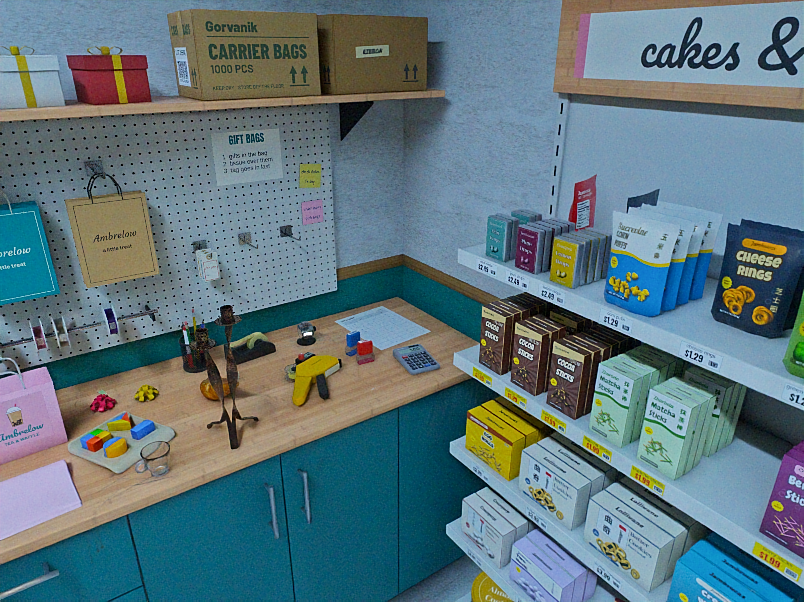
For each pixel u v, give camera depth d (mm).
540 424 1464
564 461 1332
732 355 890
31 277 1399
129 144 1532
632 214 1052
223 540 1443
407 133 2043
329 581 1724
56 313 1567
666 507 1198
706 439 1090
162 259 1682
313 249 1961
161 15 1512
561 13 1304
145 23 1497
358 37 1563
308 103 1530
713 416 1068
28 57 1207
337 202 2002
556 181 1458
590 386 1197
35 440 1384
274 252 1881
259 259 1859
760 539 911
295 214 1879
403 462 1738
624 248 1020
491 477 1465
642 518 1170
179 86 1532
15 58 1194
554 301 1149
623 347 1216
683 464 1038
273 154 1768
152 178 1593
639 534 1133
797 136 1011
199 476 1321
